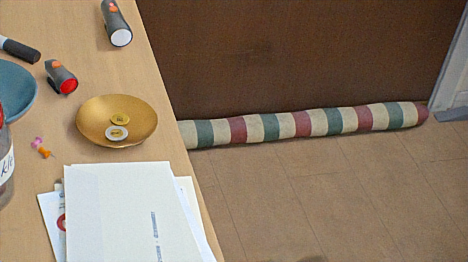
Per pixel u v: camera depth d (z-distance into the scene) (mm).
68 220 738
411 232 1903
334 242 1855
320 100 2162
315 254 1820
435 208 1977
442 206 1985
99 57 976
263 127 2070
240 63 1998
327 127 2115
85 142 849
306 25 1965
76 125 845
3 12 1037
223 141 2055
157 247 724
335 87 2142
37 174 804
